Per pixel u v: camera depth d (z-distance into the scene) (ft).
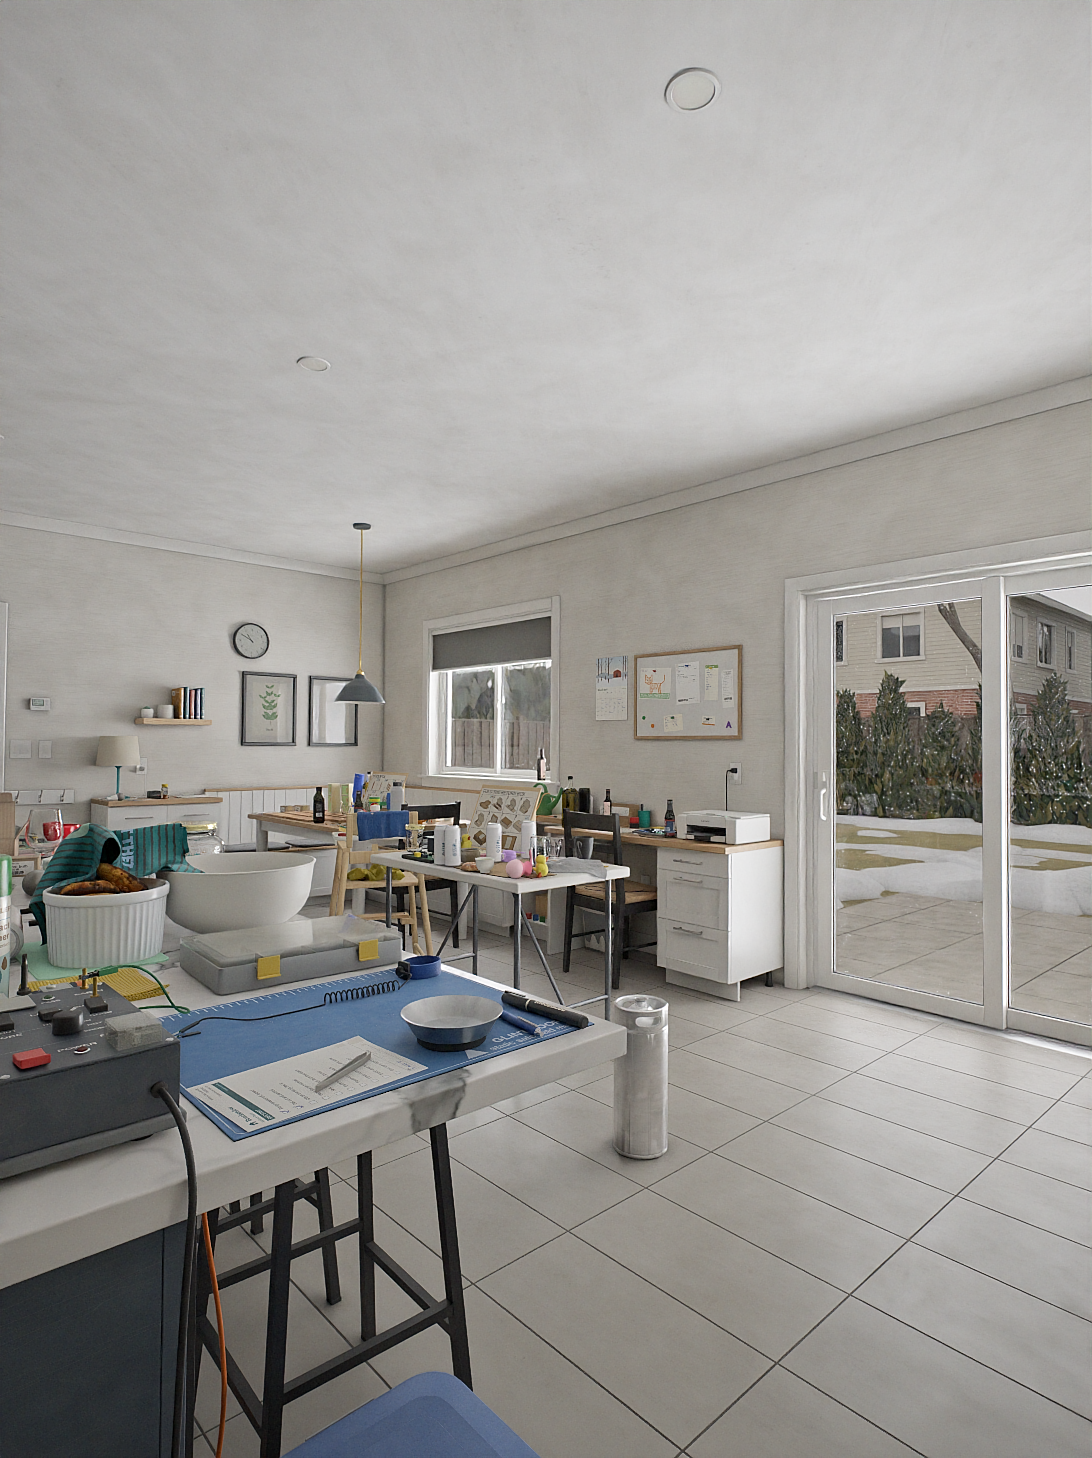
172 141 6.659
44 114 6.382
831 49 5.740
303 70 5.949
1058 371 10.615
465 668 20.958
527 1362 5.429
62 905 3.842
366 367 10.632
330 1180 7.676
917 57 5.801
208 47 5.757
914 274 8.461
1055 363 10.395
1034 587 11.710
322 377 10.931
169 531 18.947
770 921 13.784
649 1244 6.723
